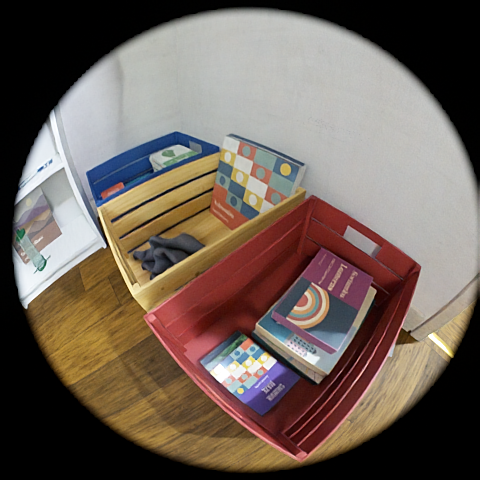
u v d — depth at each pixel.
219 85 0.630
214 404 0.418
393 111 0.306
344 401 0.258
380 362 0.266
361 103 0.353
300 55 0.368
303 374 0.417
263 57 0.440
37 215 0.576
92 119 0.609
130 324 0.557
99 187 0.800
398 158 0.363
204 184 0.774
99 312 0.567
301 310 0.432
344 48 0.278
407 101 0.263
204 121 0.819
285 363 0.458
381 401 0.379
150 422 0.349
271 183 0.606
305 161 0.580
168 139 0.938
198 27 0.474
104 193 0.752
